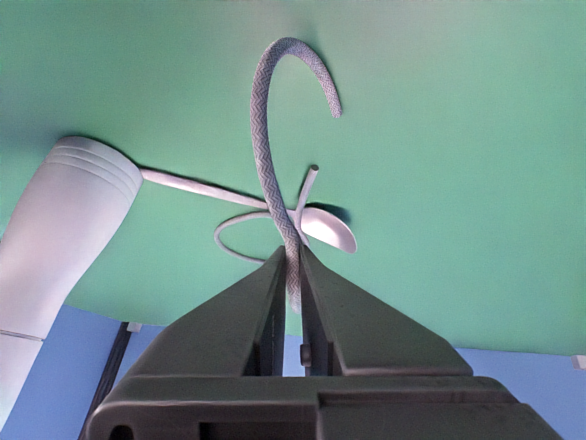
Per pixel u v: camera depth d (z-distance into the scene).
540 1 0.106
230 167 0.208
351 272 0.360
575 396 0.624
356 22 0.118
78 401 0.832
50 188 0.176
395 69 0.133
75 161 0.186
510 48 0.121
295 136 0.176
